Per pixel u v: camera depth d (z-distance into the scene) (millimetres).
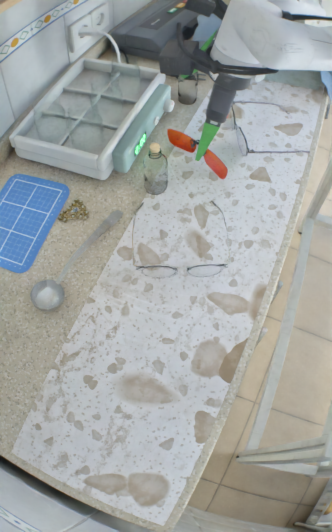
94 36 831
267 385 1291
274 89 830
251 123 772
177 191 691
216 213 672
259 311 597
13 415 518
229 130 761
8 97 665
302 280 1464
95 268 625
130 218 667
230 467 1289
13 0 256
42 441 503
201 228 658
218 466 1291
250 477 1269
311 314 1552
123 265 627
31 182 697
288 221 668
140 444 508
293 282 1460
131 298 603
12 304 595
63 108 734
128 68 763
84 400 533
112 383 545
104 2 763
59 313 591
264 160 728
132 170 712
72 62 809
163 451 504
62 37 716
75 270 623
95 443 506
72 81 775
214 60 510
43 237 646
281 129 768
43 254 635
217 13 558
